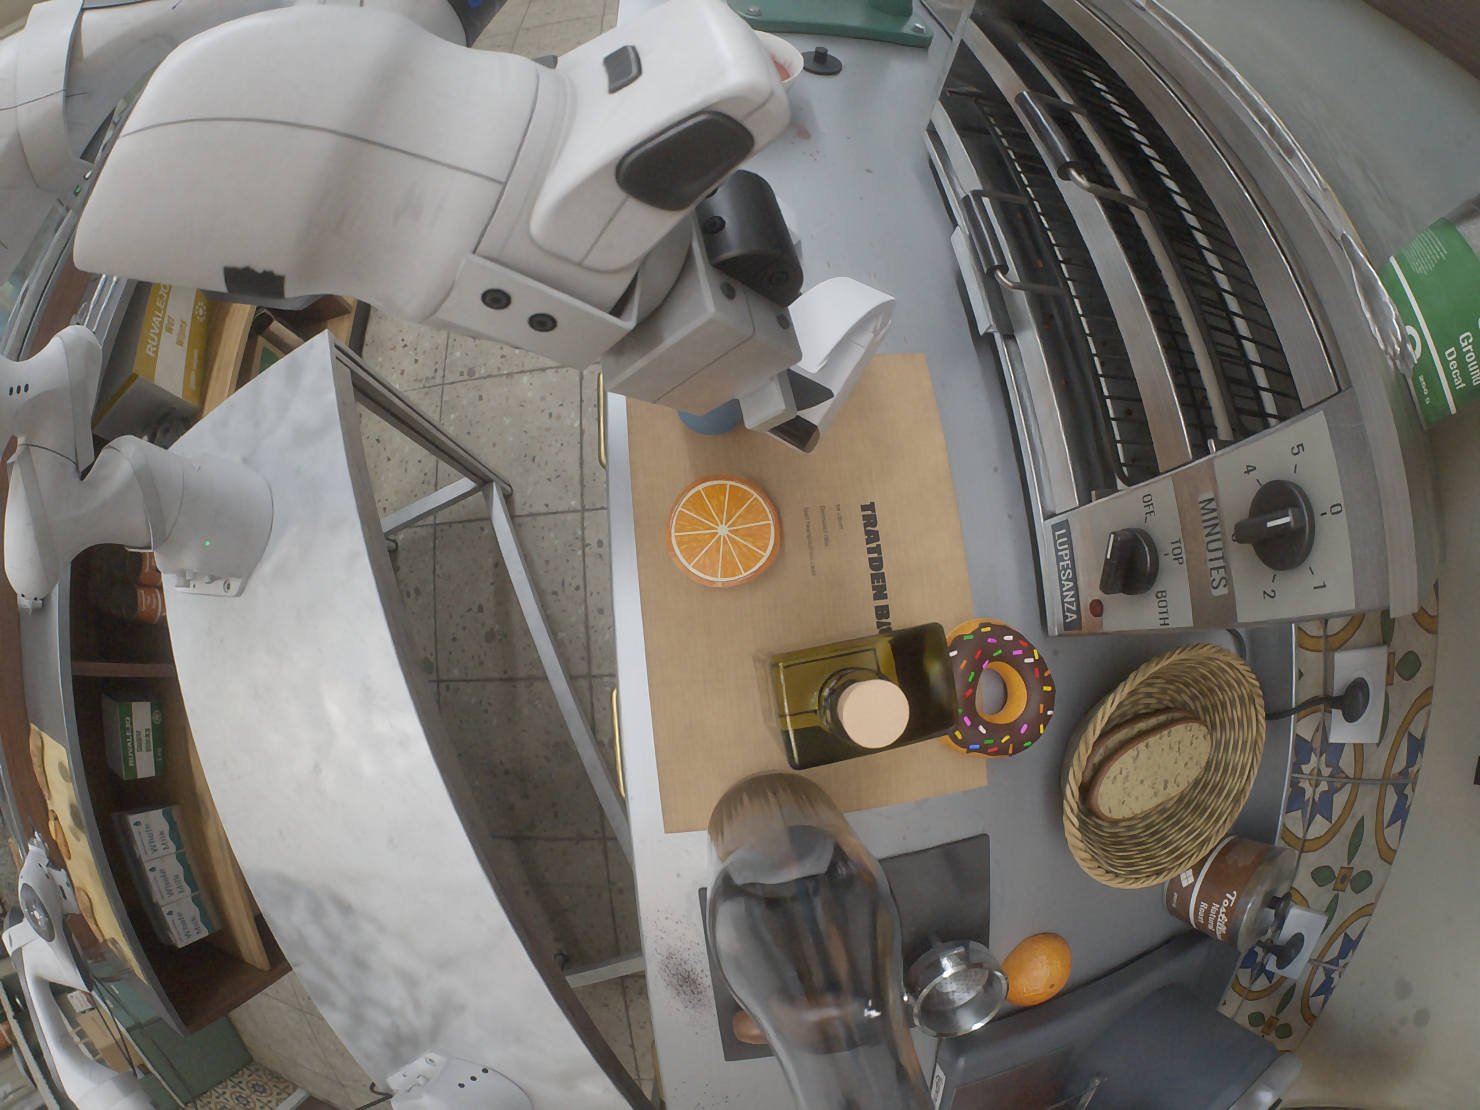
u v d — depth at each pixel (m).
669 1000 0.334
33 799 0.270
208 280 0.083
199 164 0.053
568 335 0.143
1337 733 0.224
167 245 0.063
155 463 0.357
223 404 0.560
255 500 0.513
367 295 0.119
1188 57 0.086
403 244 0.103
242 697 0.507
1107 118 0.216
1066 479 0.316
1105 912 0.335
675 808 0.351
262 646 0.516
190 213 0.061
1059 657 0.368
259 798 0.490
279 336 1.118
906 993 0.288
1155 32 0.091
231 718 0.503
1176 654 0.304
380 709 0.507
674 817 0.350
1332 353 0.115
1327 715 0.249
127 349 0.601
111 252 0.051
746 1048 0.321
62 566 0.236
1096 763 0.337
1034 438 0.360
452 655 1.259
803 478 0.382
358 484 0.562
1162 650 0.367
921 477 0.382
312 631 0.518
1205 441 0.297
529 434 1.334
